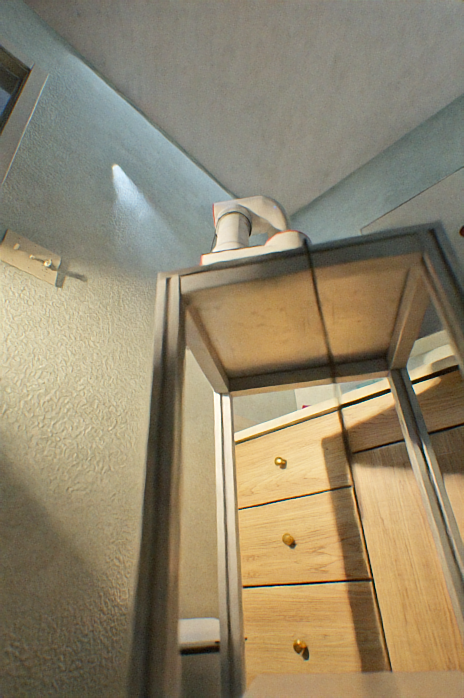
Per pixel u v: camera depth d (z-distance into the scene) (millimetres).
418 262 603
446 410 985
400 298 739
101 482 1033
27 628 792
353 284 698
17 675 752
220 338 828
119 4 1607
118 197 1552
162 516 460
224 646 704
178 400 547
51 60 1573
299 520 1152
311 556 1088
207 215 2047
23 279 1094
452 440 951
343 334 837
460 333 501
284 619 1075
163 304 631
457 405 972
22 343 1019
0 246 1075
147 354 1337
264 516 1240
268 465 1302
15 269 1088
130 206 1587
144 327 1377
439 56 1819
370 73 1867
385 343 877
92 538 959
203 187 2138
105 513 1008
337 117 2036
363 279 688
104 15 1635
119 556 991
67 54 1672
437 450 966
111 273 1359
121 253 1437
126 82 1852
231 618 729
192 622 841
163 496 472
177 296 634
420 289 659
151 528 456
